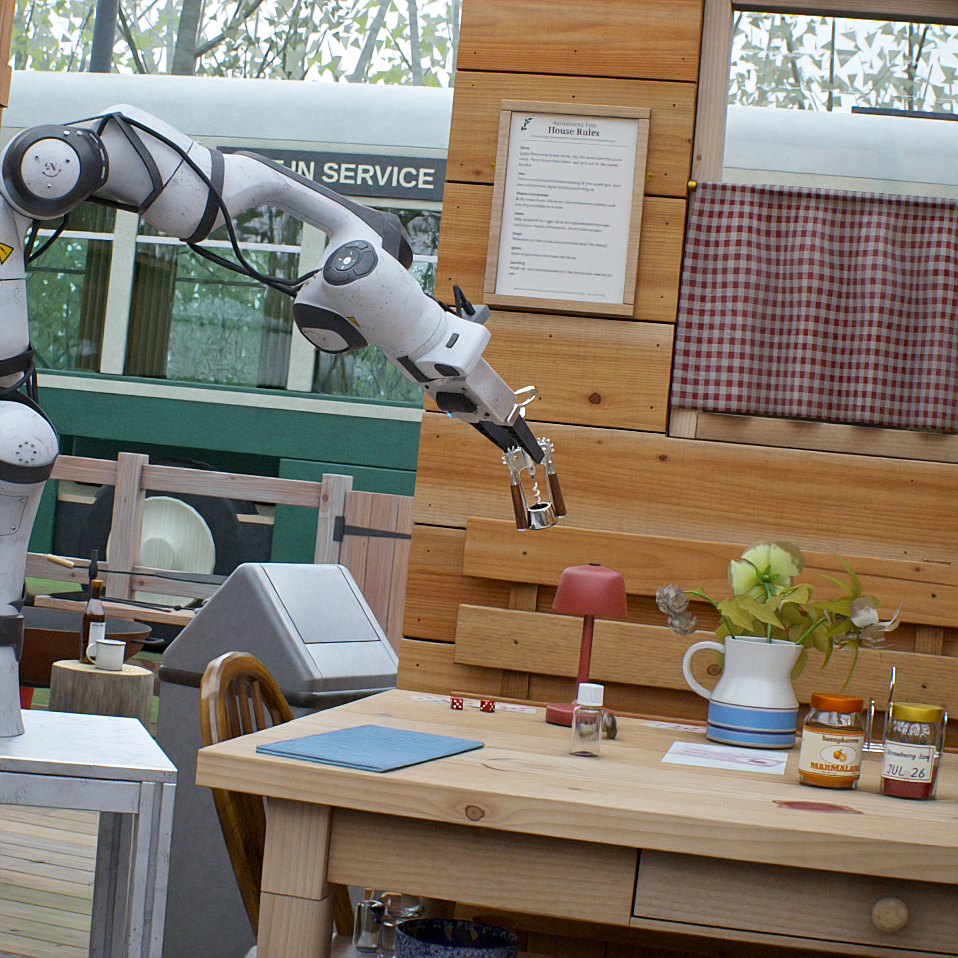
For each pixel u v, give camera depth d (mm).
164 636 10285
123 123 2442
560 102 3403
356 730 2472
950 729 3193
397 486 9966
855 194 3274
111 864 2671
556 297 3383
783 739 2704
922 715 2333
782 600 2865
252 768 2232
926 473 3221
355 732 2453
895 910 2065
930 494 3218
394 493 9968
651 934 2931
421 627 3426
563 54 3405
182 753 4079
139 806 2324
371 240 2560
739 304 3295
